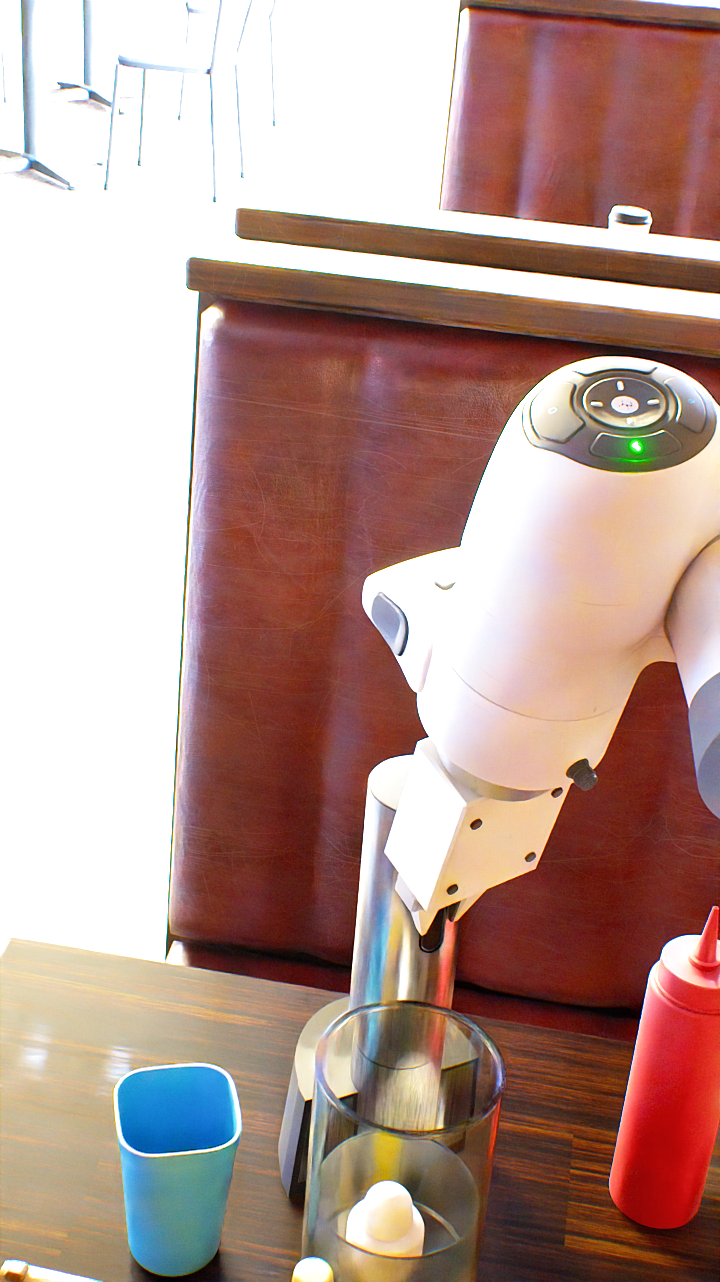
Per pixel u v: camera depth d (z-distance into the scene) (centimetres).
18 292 482.5
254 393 137.4
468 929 152.6
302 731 147.8
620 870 147.5
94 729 278.7
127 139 664.3
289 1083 102.5
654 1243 93.4
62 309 471.6
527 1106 102.2
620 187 307.8
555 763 70.2
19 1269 62.8
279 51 865.6
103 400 411.6
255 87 776.3
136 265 513.9
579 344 137.5
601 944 150.1
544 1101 102.6
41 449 381.9
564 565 62.5
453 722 70.5
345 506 140.7
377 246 152.4
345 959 155.4
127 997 108.4
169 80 777.2
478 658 68.0
